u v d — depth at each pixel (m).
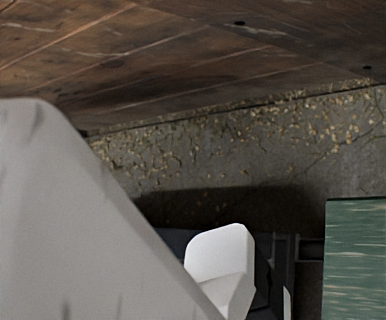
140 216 0.097
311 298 1.262
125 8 0.899
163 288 0.095
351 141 1.225
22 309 0.066
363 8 0.789
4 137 0.073
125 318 0.084
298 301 1.287
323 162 1.275
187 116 1.626
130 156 1.808
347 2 0.773
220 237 0.168
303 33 0.908
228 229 0.169
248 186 1.435
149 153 1.739
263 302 0.163
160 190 1.684
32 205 0.073
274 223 1.362
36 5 0.885
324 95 1.289
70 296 0.074
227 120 1.510
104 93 1.457
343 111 1.248
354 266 0.537
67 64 1.209
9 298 0.064
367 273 0.526
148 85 1.365
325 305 0.557
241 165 1.459
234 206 1.463
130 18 0.936
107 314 0.080
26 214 0.071
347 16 0.823
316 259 1.158
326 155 1.271
